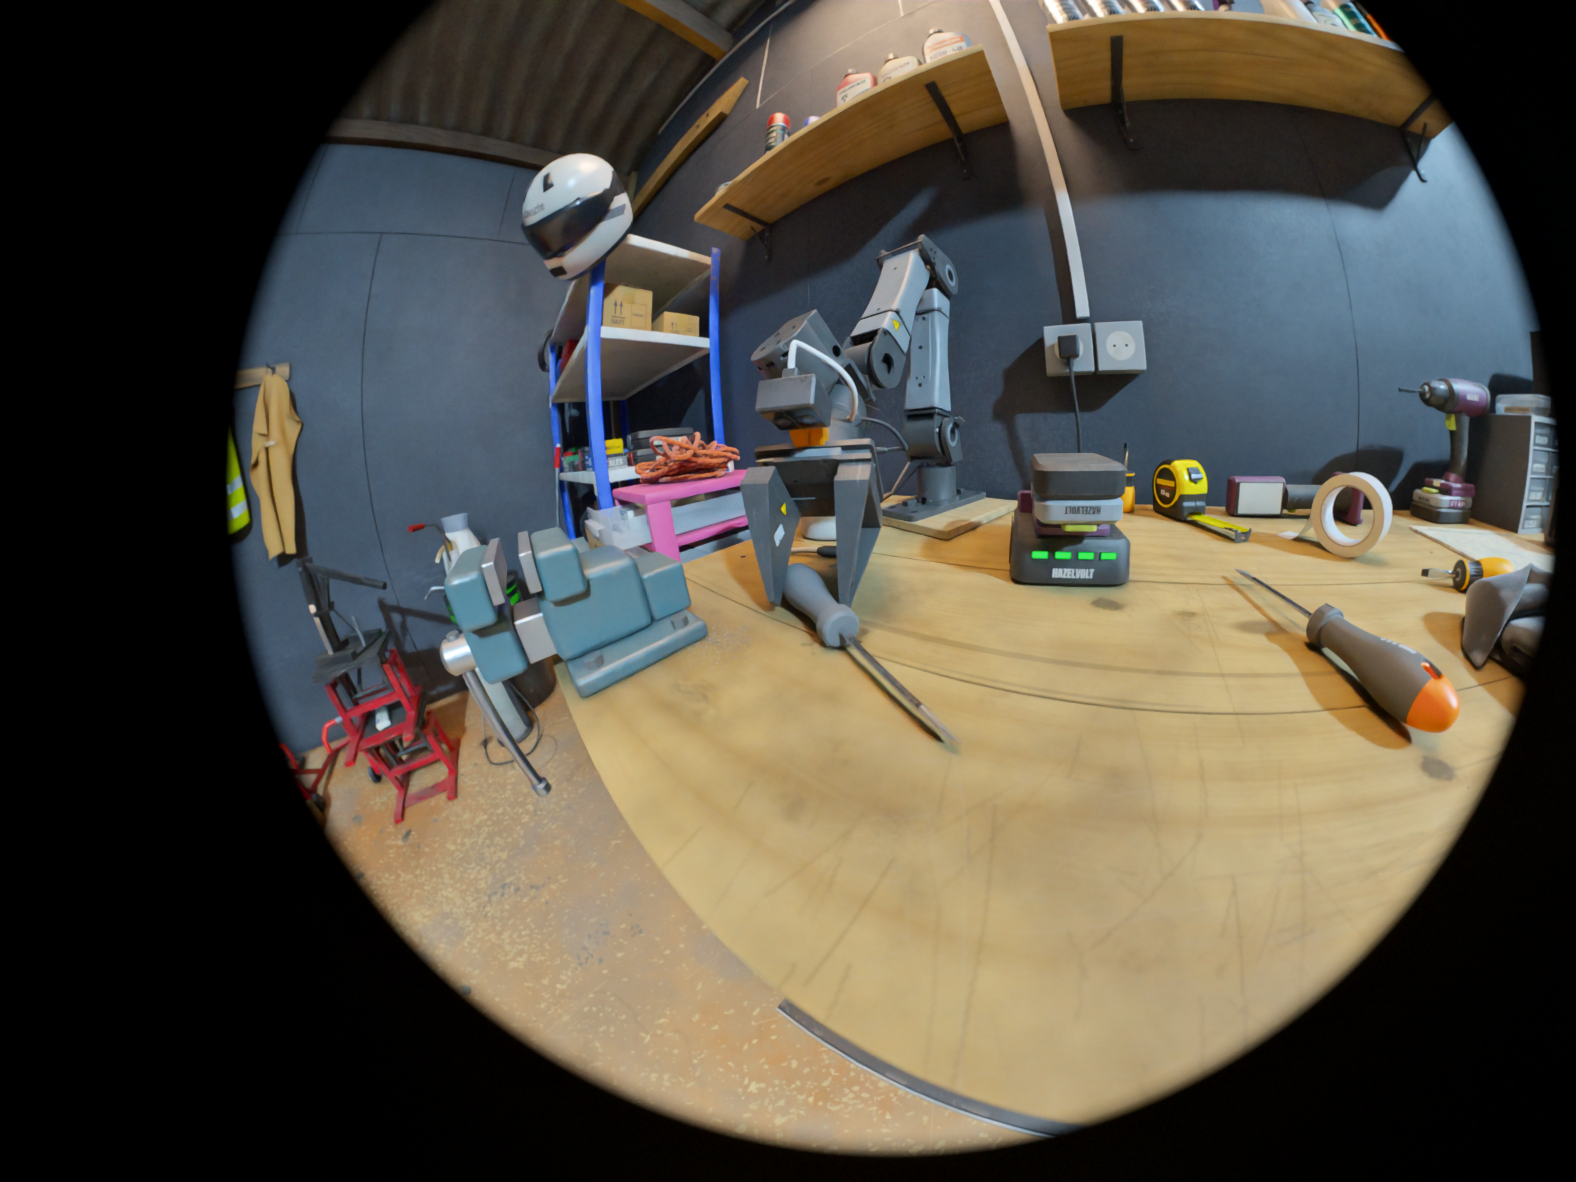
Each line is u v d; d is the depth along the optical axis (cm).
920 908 5.5
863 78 44.6
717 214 71.5
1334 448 29.2
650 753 10.6
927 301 46.5
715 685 16.2
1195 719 10.0
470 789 36.0
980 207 54.6
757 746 12.2
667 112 110.9
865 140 53.2
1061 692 14.4
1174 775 7.8
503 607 11.6
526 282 106.3
